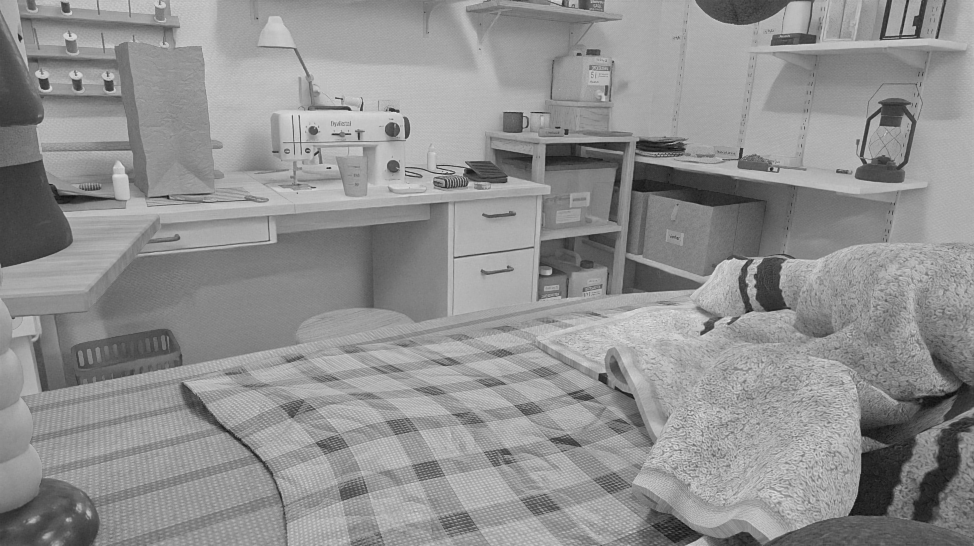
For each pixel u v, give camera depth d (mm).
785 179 1932
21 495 175
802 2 2076
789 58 2124
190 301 2025
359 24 2090
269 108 2005
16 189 420
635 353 278
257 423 251
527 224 1891
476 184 1757
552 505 210
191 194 1541
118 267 440
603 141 2294
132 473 222
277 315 2194
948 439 184
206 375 294
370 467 227
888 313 222
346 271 2292
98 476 220
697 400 219
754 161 2103
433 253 1846
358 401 268
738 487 186
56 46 1658
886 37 1846
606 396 287
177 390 283
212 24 1858
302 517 200
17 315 360
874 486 198
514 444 246
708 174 2677
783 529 159
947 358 229
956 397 223
